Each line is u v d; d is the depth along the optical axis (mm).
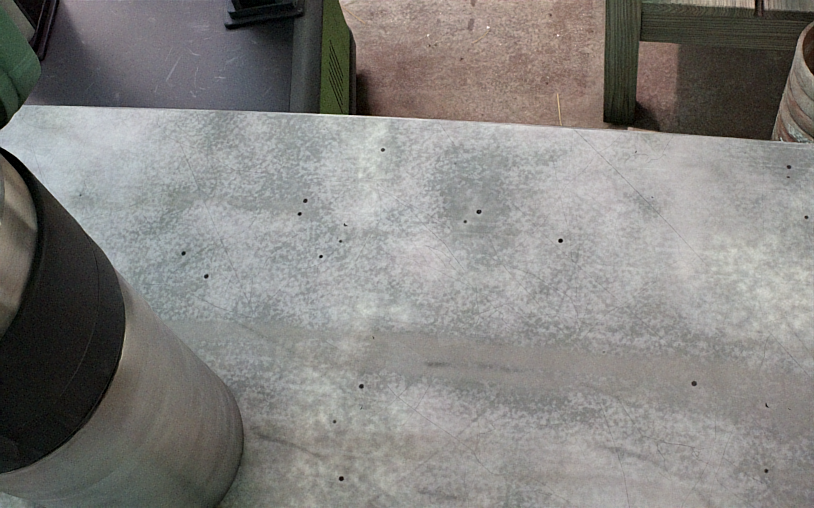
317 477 210
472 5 1403
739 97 1247
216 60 1068
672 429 202
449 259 231
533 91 1308
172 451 181
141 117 270
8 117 134
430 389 216
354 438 213
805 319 208
